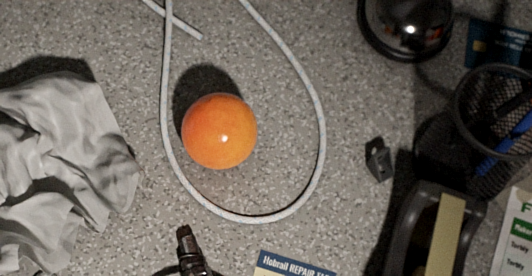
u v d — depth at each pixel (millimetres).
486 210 757
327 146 829
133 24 857
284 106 839
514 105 763
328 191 814
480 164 748
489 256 804
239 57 853
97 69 839
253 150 823
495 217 817
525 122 757
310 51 860
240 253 790
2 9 853
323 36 867
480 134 840
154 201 800
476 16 886
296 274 786
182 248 775
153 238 789
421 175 815
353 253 797
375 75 857
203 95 838
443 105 851
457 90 742
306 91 846
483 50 873
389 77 857
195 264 763
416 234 782
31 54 840
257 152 822
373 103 847
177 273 780
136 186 804
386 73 858
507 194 824
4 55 838
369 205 813
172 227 793
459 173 772
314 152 826
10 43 842
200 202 799
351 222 806
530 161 838
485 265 801
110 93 832
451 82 860
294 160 822
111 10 861
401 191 819
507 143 778
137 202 799
